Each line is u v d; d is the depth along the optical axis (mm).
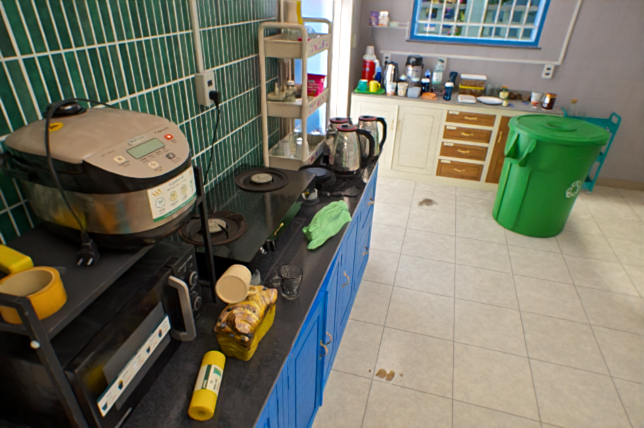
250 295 1112
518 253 3107
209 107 1650
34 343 646
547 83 3911
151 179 781
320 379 1743
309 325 1384
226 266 1325
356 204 1907
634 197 4004
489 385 2063
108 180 744
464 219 3549
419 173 4190
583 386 2069
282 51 1880
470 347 2282
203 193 1105
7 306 619
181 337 1093
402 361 2189
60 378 702
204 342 1159
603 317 2512
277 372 1075
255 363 1099
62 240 897
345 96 4017
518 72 3937
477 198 3910
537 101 3740
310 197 1887
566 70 3814
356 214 2063
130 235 810
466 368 2154
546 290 2728
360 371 2128
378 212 3626
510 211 3323
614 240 3298
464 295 2669
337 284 1844
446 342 2312
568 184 3034
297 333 1204
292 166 2166
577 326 2439
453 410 1937
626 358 2234
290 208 1591
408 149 4092
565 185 3035
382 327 2407
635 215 3678
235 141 1922
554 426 1875
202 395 944
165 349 1028
